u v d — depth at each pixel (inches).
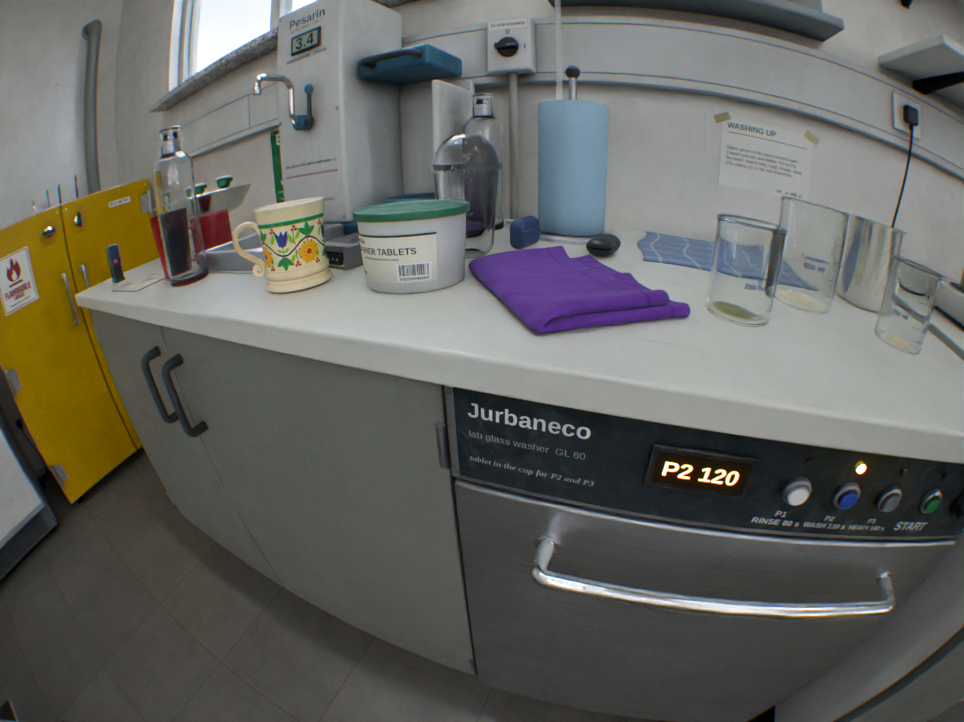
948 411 7.24
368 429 15.99
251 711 23.75
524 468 13.41
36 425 33.01
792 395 8.91
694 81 23.20
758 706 17.18
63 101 34.29
